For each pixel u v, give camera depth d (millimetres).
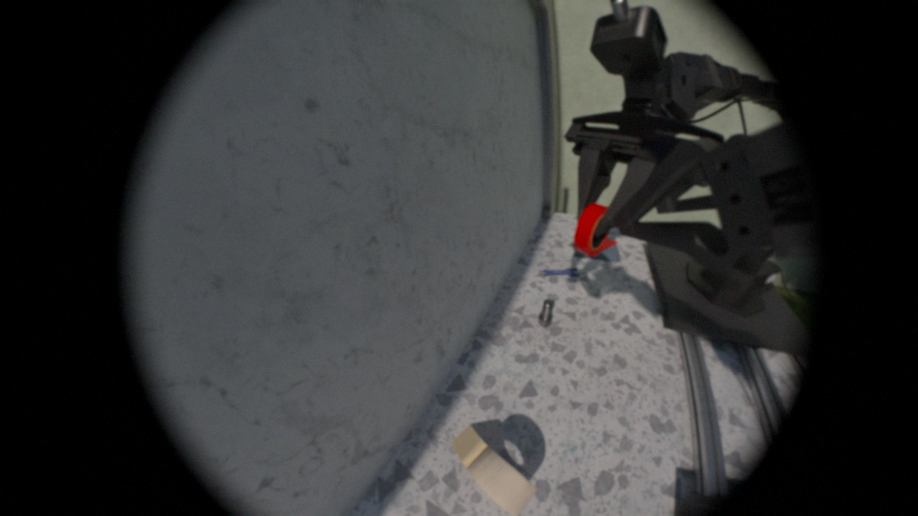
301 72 84
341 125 120
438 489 194
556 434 237
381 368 200
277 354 106
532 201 651
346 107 118
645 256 532
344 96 114
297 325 119
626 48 86
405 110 165
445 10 160
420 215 217
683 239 67
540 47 490
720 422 167
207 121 54
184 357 57
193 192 57
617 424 225
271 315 102
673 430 189
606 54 101
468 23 199
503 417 273
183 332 58
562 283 504
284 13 60
